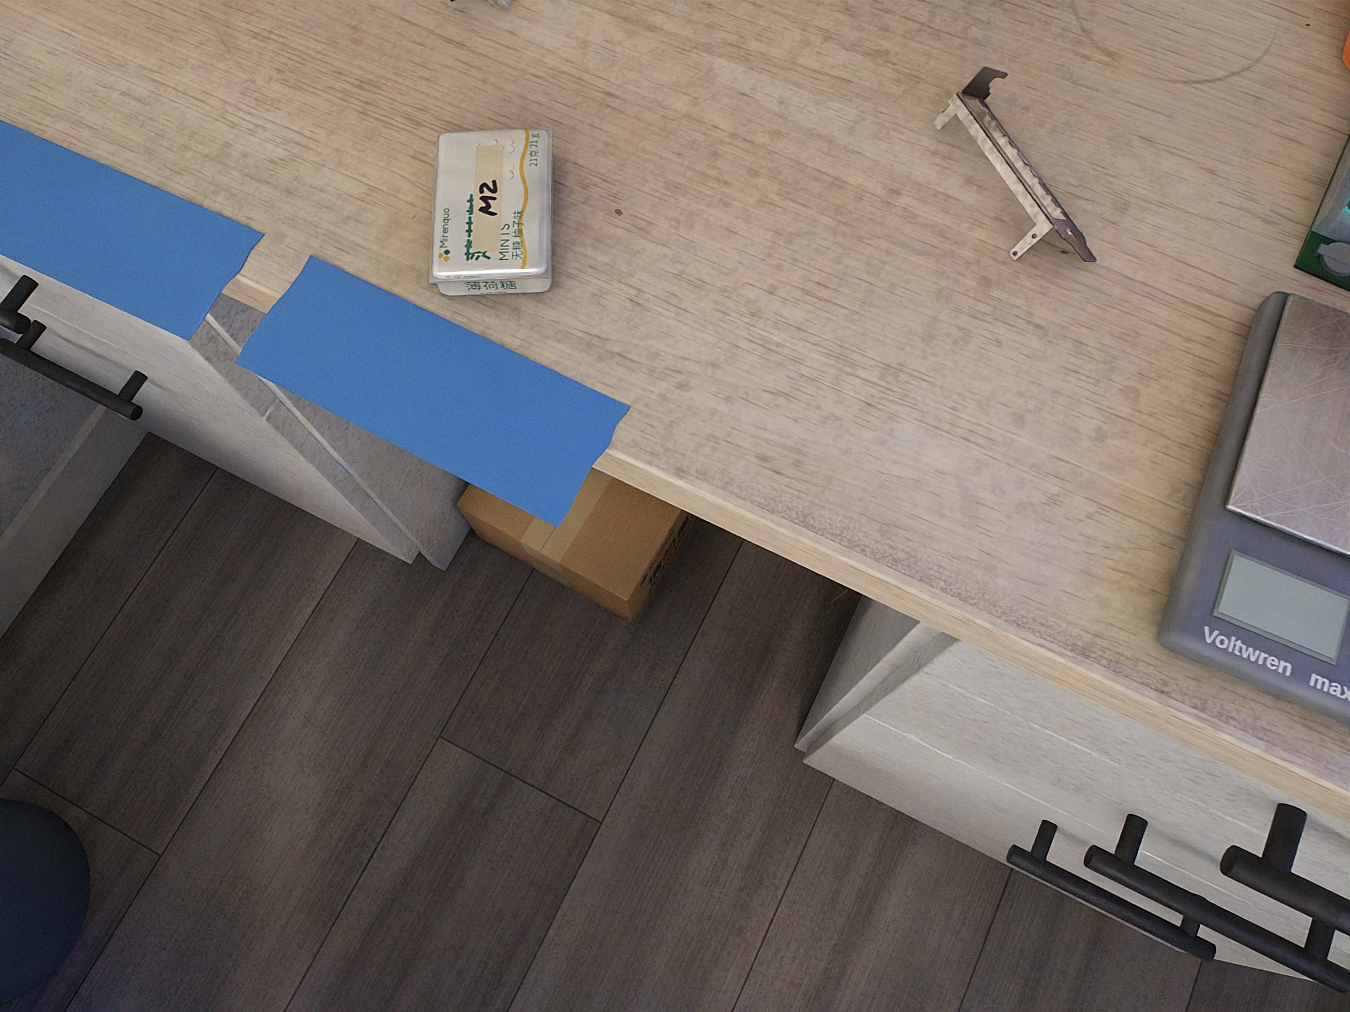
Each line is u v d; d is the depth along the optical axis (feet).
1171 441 1.080
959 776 2.067
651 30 1.276
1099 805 1.696
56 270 1.178
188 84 1.264
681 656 3.453
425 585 3.554
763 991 3.109
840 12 1.279
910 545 1.049
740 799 3.296
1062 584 1.032
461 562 3.579
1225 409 1.091
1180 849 1.704
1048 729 1.419
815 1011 3.088
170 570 3.593
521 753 3.359
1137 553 1.041
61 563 3.610
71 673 3.479
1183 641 0.961
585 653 3.464
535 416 1.104
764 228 1.177
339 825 3.297
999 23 1.268
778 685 3.414
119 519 3.660
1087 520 1.053
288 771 3.356
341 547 3.607
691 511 1.143
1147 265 1.150
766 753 3.342
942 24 1.269
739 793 3.302
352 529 3.240
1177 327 1.124
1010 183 1.144
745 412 1.102
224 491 3.686
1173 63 1.242
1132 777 1.436
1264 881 1.173
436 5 1.297
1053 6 1.275
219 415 2.437
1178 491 1.061
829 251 1.165
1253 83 1.230
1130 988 3.089
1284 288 1.137
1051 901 3.175
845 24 1.272
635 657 3.455
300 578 3.573
